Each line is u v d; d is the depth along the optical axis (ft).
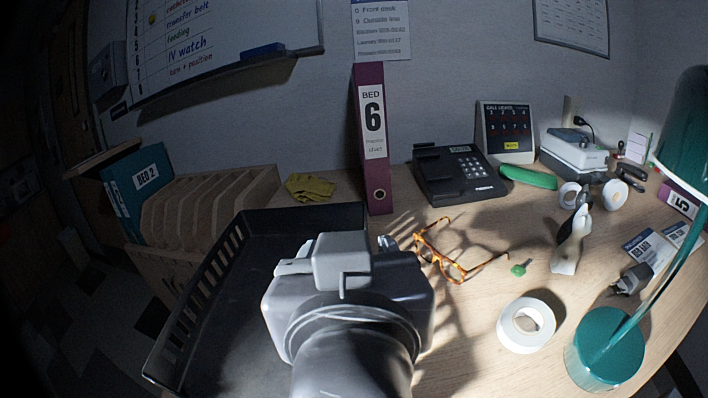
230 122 2.074
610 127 2.363
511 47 1.953
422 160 1.897
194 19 1.517
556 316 0.696
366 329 0.280
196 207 1.546
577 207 0.968
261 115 2.084
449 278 0.996
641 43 1.724
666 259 0.665
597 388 0.323
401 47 1.925
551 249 1.064
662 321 0.400
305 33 1.773
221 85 1.905
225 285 0.934
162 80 1.711
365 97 1.227
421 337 0.356
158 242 1.499
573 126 2.192
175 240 1.578
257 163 2.284
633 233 0.973
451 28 1.874
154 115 1.893
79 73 1.195
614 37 1.824
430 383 0.564
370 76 1.188
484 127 2.084
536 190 1.666
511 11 1.793
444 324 0.786
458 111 2.209
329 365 0.200
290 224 1.331
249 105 2.028
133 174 1.438
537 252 1.067
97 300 1.879
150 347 1.759
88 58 1.200
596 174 1.468
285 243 1.280
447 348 0.685
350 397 0.166
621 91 2.141
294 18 1.702
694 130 0.164
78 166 0.976
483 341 0.686
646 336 0.399
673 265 0.260
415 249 1.220
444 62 2.008
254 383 0.509
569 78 2.085
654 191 1.322
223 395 0.424
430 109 2.187
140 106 1.564
